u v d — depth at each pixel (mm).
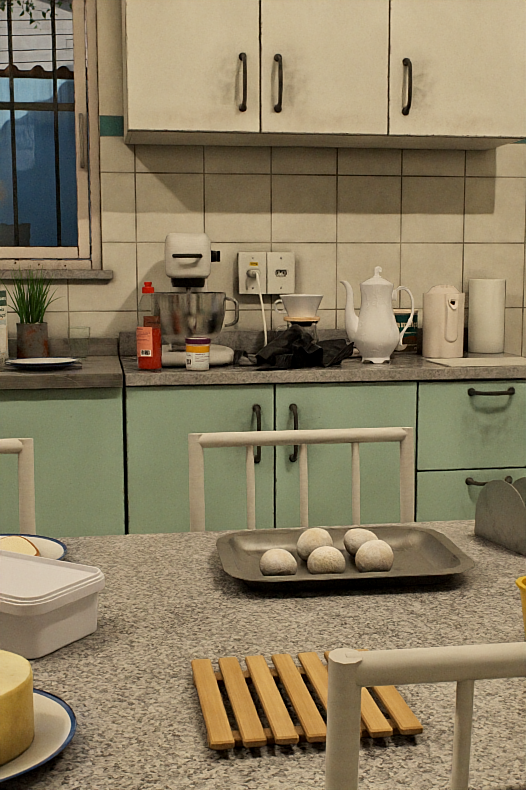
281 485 2647
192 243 2675
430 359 2860
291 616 1109
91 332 3035
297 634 1055
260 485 2638
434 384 2679
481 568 1283
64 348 3009
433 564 1294
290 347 2715
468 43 2802
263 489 2641
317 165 3080
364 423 2662
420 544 1367
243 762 784
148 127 2694
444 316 2933
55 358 2739
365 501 2689
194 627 1076
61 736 797
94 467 2564
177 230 3038
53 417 2532
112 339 3028
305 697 868
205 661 947
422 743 815
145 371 2591
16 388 2482
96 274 2992
